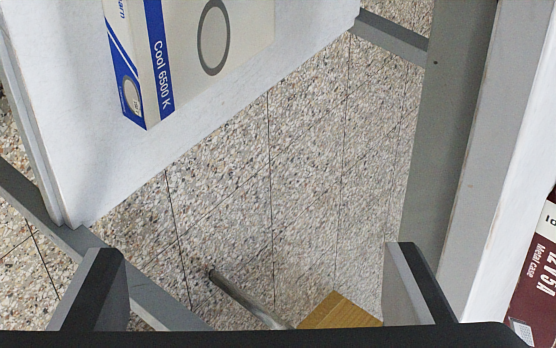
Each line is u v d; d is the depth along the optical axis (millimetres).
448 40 327
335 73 1796
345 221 2315
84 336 123
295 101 1710
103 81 846
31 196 973
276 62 1115
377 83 2011
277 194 1865
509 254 401
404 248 184
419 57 1187
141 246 1504
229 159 1608
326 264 2367
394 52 1220
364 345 120
